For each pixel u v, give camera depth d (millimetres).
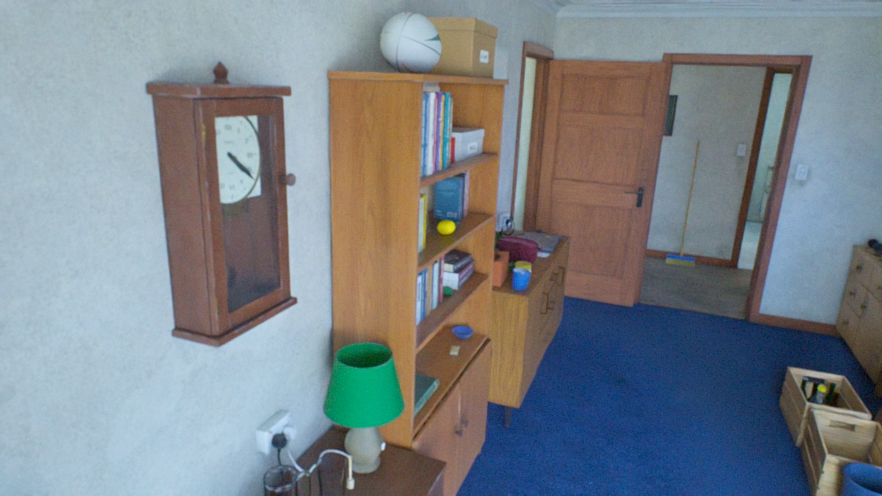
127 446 1207
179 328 1277
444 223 2163
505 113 3641
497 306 2896
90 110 1027
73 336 1056
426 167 1819
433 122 1811
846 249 4324
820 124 4189
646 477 2764
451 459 2339
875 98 4032
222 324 1248
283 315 1671
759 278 4580
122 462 1200
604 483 2711
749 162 5816
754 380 3741
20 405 982
